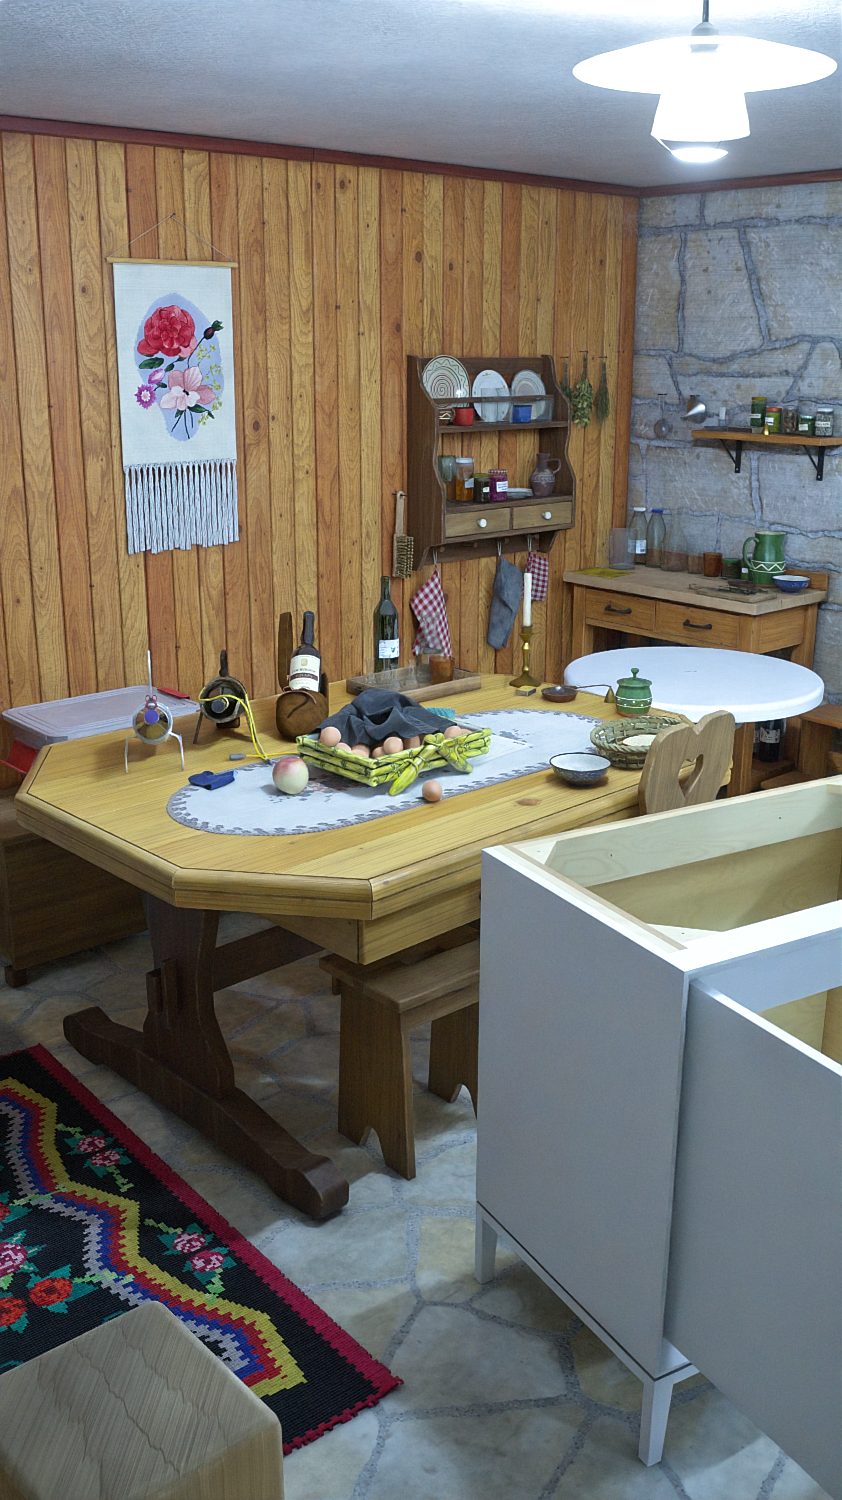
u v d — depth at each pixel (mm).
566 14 2424
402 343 4551
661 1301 1997
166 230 3876
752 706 3801
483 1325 2406
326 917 2588
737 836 2539
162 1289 2483
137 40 2631
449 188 4532
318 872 2487
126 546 4018
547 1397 2236
